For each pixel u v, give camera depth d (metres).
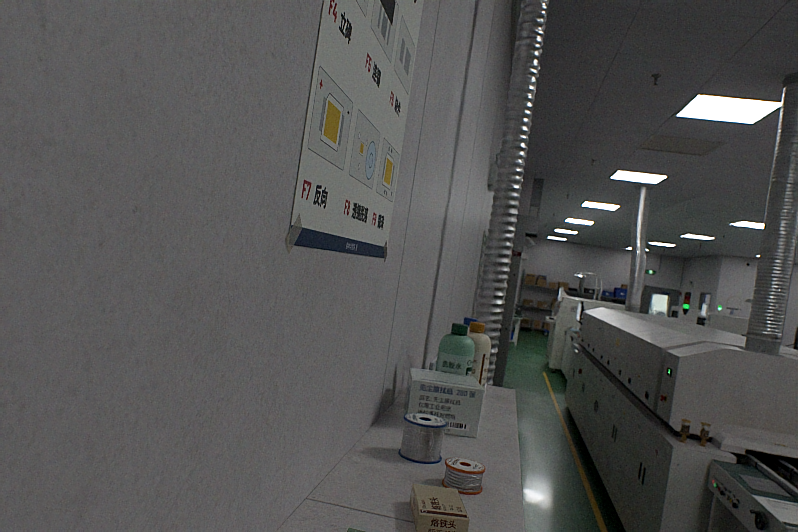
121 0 0.271
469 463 0.800
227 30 0.366
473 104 1.959
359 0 0.610
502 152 1.613
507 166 1.594
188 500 0.406
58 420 0.270
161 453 0.363
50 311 0.256
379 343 0.987
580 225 14.668
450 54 1.294
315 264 0.600
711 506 3.369
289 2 0.448
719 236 12.658
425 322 1.551
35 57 0.229
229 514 0.478
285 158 0.485
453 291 2.255
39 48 0.230
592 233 16.327
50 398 0.263
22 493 0.255
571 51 3.834
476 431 1.036
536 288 21.079
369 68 0.684
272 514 0.582
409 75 0.904
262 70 0.421
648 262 20.444
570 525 4.357
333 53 0.557
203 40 0.342
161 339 0.345
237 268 0.429
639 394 4.435
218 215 0.390
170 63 0.314
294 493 0.643
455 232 1.993
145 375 0.334
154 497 0.362
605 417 5.485
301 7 0.472
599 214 11.969
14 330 0.238
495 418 1.200
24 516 0.258
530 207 8.799
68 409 0.276
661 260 20.371
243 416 0.478
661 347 4.034
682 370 3.660
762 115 4.509
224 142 0.383
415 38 0.907
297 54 0.478
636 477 4.099
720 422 3.618
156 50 0.301
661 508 3.450
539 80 4.485
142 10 0.286
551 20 3.422
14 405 0.244
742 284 16.687
